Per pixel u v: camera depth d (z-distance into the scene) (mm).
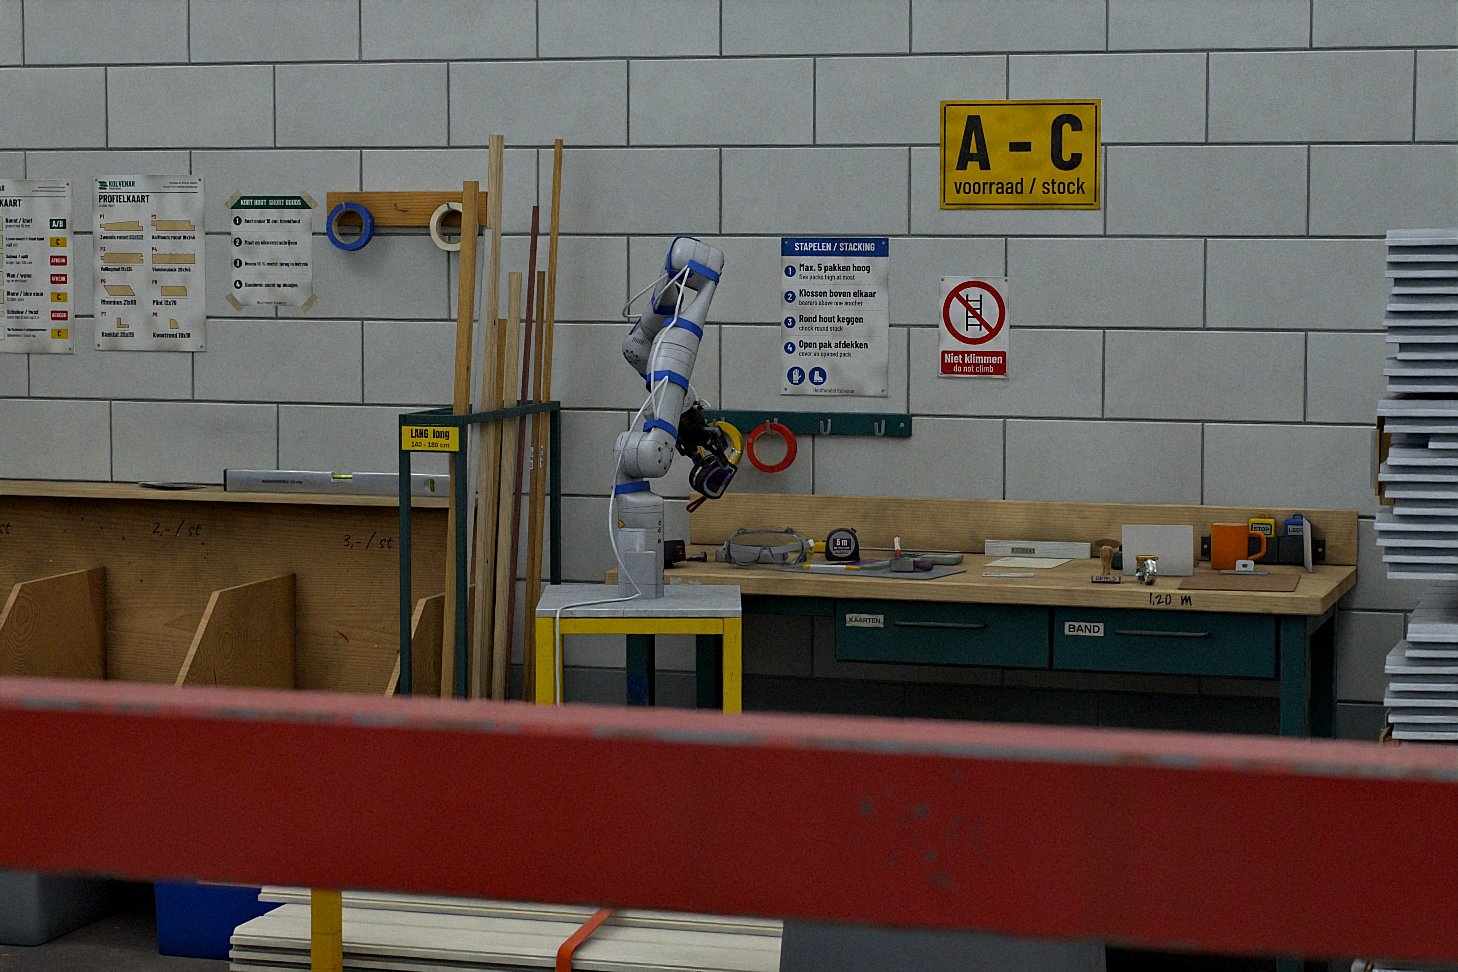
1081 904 674
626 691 7000
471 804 712
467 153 7635
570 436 7613
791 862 692
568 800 706
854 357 7394
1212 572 6905
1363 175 7034
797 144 7401
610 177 7536
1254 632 6595
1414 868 653
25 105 7963
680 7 7455
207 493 7697
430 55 7643
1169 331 7184
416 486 7607
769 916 695
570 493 7625
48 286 7979
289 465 7829
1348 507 7097
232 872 731
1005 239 7280
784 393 7449
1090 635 6695
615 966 5300
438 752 714
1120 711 7279
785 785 691
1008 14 7234
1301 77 7057
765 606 6901
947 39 7279
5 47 7967
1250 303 7126
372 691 7777
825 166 7384
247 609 7567
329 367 7779
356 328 7751
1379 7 6997
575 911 5570
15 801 745
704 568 6997
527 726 708
